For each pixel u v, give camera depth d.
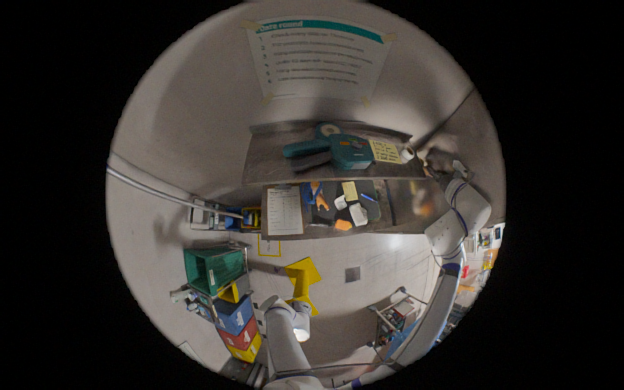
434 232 0.167
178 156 0.319
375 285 1.178
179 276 0.432
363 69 0.135
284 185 0.693
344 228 0.577
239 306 0.767
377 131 0.327
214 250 0.915
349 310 1.061
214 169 0.516
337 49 0.099
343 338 0.817
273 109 0.259
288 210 0.658
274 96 0.217
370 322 0.907
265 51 0.097
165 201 0.497
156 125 0.115
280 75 0.162
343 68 0.143
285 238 0.612
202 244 0.903
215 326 0.443
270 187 0.704
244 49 0.079
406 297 0.822
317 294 1.194
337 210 0.653
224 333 0.398
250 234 1.474
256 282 1.245
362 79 0.162
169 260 0.398
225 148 0.380
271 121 0.302
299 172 0.281
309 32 0.064
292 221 0.638
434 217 0.301
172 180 0.510
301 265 1.333
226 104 0.203
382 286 1.155
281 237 0.614
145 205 0.272
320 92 0.215
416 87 0.122
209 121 0.234
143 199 0.254
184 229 0.690
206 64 0.072
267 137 0.323
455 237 0.102
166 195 0.208
